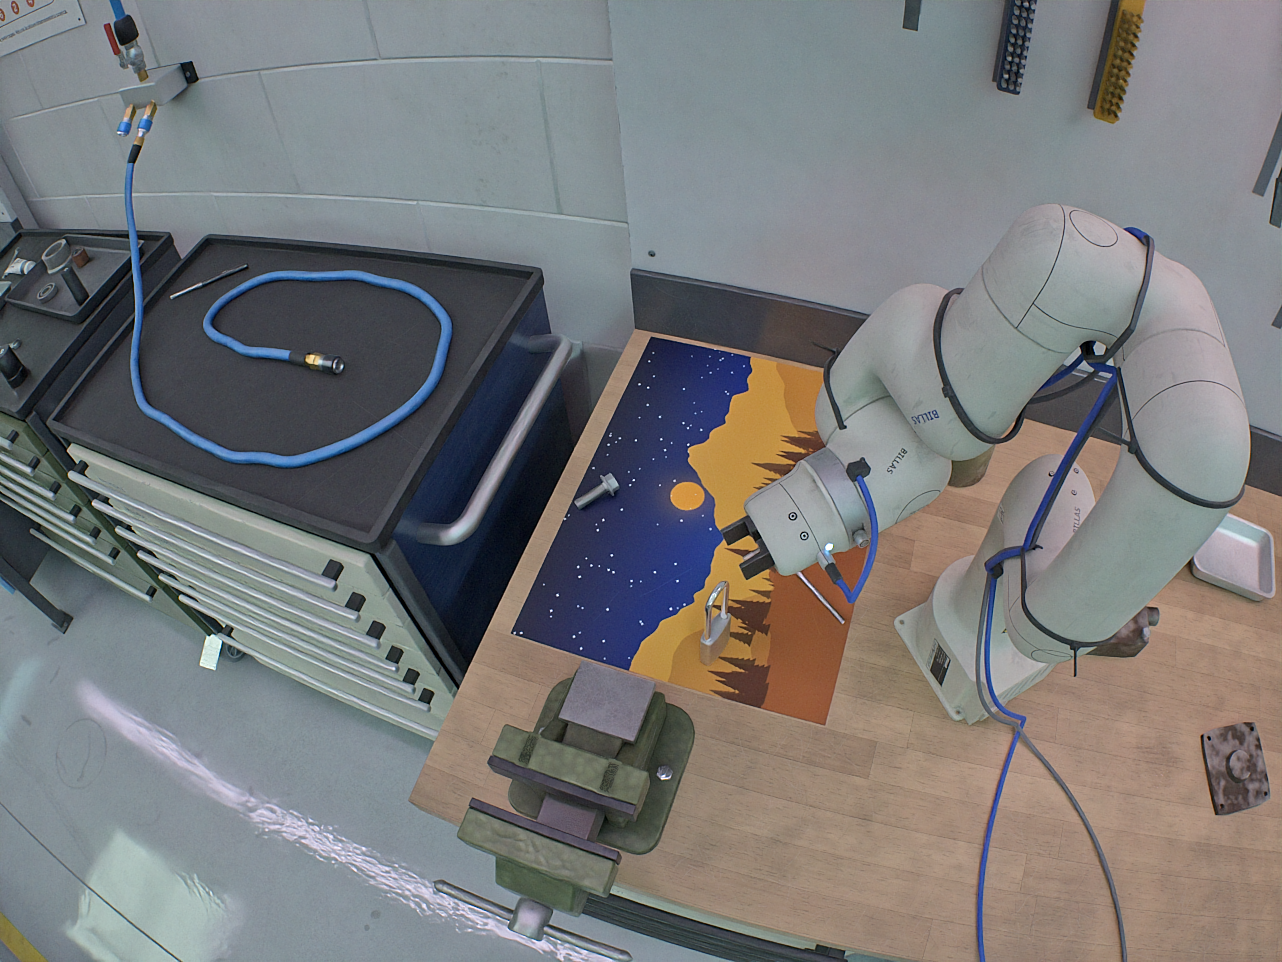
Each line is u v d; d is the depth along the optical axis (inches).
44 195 56.42
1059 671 29.16
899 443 22.12
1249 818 23.79
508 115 38.00
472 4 32.89
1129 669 28.74
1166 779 25.64
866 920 24.38
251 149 45.13
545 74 35.27
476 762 29.00
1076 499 20.93
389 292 41.87
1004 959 22.71
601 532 34.75
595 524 35.02
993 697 25.48
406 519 34.01
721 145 31.75
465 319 39.88
